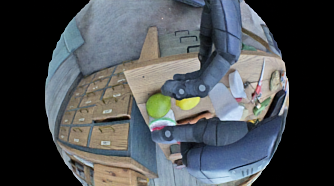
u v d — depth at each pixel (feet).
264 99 1.331
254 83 1.078
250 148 0.177
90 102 2.091
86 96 2.306
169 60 0.868
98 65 3.345
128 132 1.471
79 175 1.180
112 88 2.197
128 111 1.640
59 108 1.924
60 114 1.923
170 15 2.600
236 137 0.226
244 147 0.192
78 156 1.236
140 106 1.145
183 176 2.051
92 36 2.598
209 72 0.299
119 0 1.982
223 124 0.274
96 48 2.925
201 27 0.407
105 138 1.418
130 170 1.186
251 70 0.949
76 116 1.849
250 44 3.138
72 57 2.668
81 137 1.441
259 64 0.894
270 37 0.408
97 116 1.600
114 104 1.739
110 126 1.572
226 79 1.010
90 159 1.163
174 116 1.226
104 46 2.952
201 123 0.323
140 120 1.943
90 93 2.357
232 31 0.209
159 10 2.465
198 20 2.717
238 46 0.229
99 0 1.651
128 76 0.907
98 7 1.897
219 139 0.253
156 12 2.502
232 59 0.253
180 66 0.894
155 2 2.265
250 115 1.558
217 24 0.224
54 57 1.137
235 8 0.185
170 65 0.881
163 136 0.394
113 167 1.248
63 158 1.139
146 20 2.643
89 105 2.035
